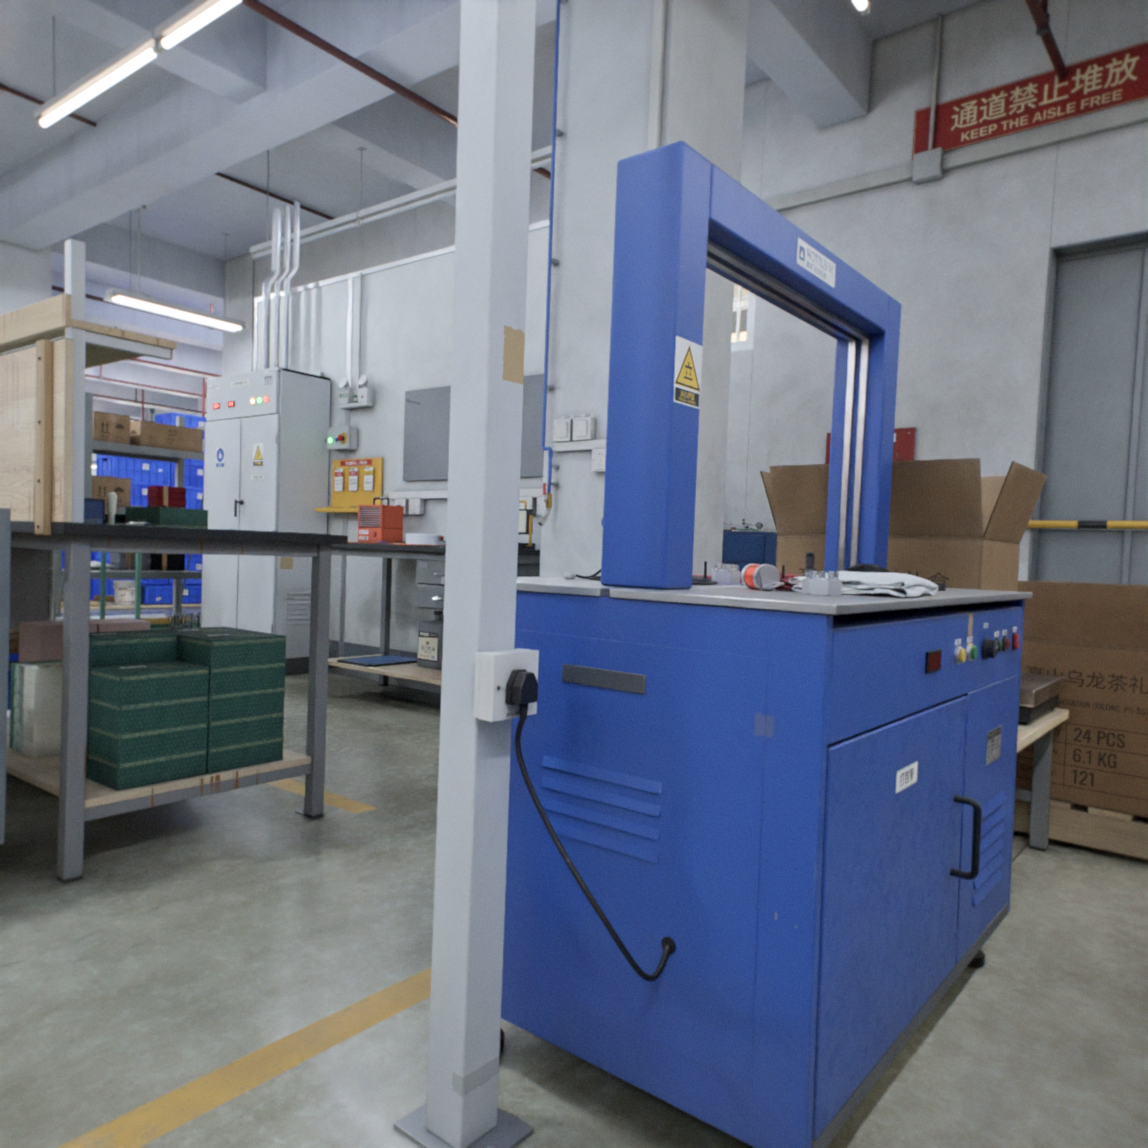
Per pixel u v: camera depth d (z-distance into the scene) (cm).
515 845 127.8
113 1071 131.6
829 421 510.1
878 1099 131.2
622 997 115.9
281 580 510.6
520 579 138.8
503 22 110.6
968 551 187.3
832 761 100.6
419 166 583.7
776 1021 102.2
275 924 181.8
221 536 221.5
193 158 572.7
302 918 185.0
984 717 155.4
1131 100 419.1
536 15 405.7
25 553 361.2
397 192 725.1
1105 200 425.5
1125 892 220.1
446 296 467.3
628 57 328.6
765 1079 103.2
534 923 125.5
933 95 471.5
